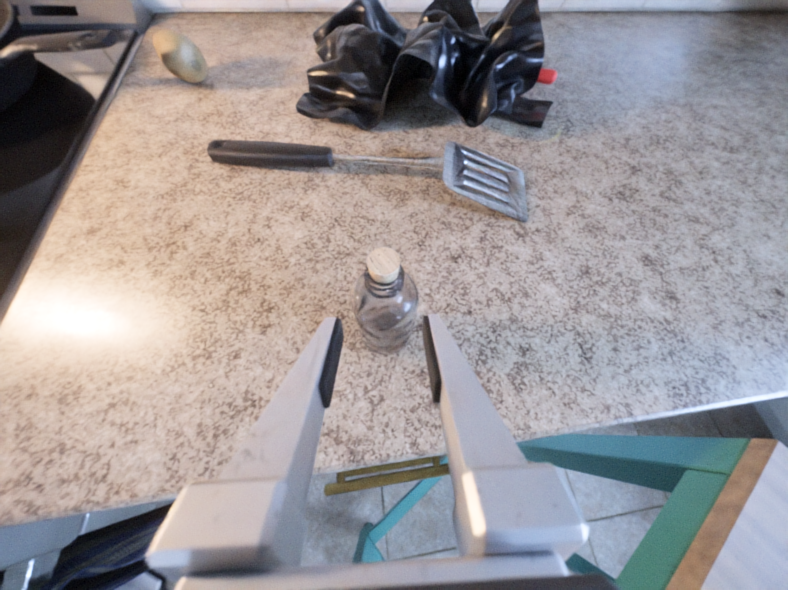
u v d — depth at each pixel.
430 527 0.898
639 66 0.409
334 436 0.184
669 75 0.402
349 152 0.301
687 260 0.259
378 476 0.269
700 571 0.161
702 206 0.291
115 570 0.367
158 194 0.264
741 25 0.486
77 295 0.217
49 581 0.266
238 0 0.411
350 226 0.258
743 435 1.062
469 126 0.297
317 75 0.330
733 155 0.330
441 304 0.228
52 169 0.268
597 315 0.231
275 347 0.207
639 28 0.462
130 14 0.377
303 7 0.427
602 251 0.259
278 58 0.374
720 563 0.161
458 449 0.059
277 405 0.068
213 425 0.183
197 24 0.402
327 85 0.335
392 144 0.310
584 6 0.473
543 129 0.334
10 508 0.160
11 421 0.179
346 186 0.280
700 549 0.171
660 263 0.257
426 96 0.352
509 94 0.311
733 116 0.364
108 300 0.217
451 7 0.341
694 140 0.339
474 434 0.061
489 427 0.062
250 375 0.198
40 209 0.248
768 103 0.382
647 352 0.219
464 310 0.227
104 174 0.272
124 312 0.213
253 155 0.267
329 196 0.273
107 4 0.372
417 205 0.273
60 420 0.180
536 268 0.248
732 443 0.213
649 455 0.264
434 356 0.085
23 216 0.243
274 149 0.267
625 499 0.955
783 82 0.408
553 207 0.280
